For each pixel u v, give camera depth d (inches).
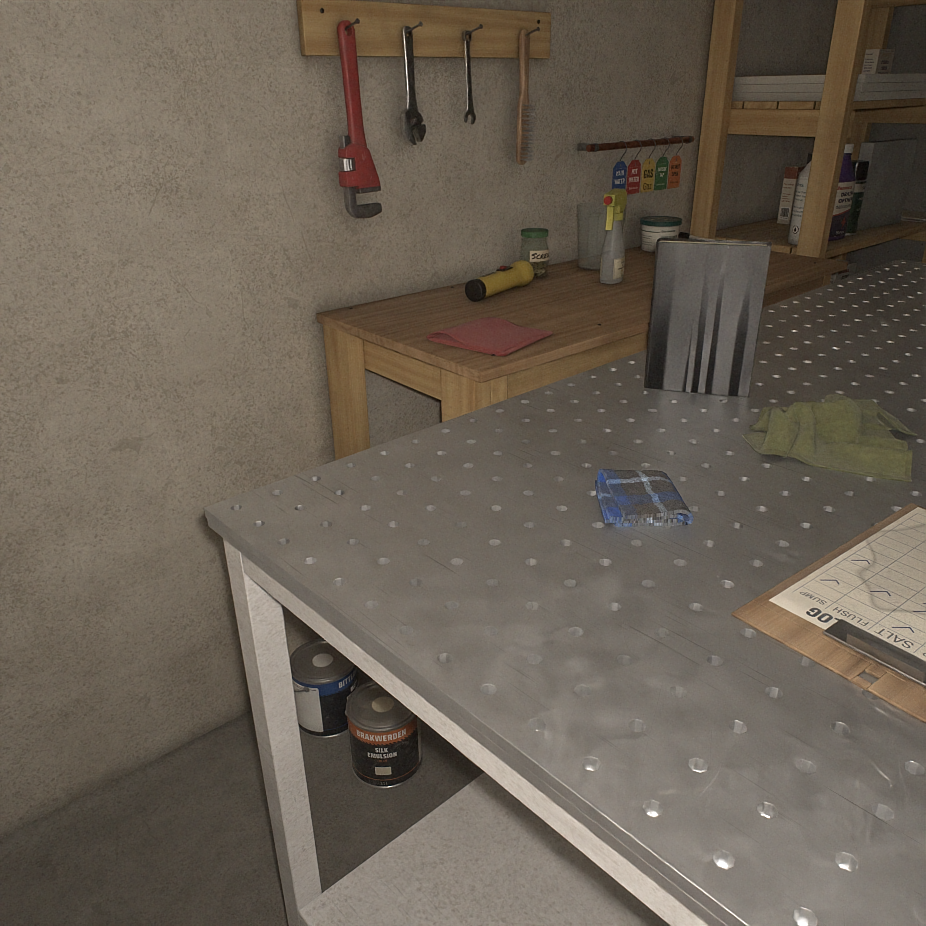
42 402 51.14
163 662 63.43
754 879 17.82
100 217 49.87
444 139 65.01
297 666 67.19
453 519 32.93
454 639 25.75
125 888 55.29
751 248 41.76
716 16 81.37
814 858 18.28
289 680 38.04
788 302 64.57
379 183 59.80
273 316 59.98
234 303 57.59
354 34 55.44
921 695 22.89
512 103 68.43
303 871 43.18
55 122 46.63
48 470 52.76
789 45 92.42
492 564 29.77
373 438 70.26
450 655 25.09
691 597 27.66
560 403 44.79
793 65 94.26
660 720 22.33
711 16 81.79
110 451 55.10
